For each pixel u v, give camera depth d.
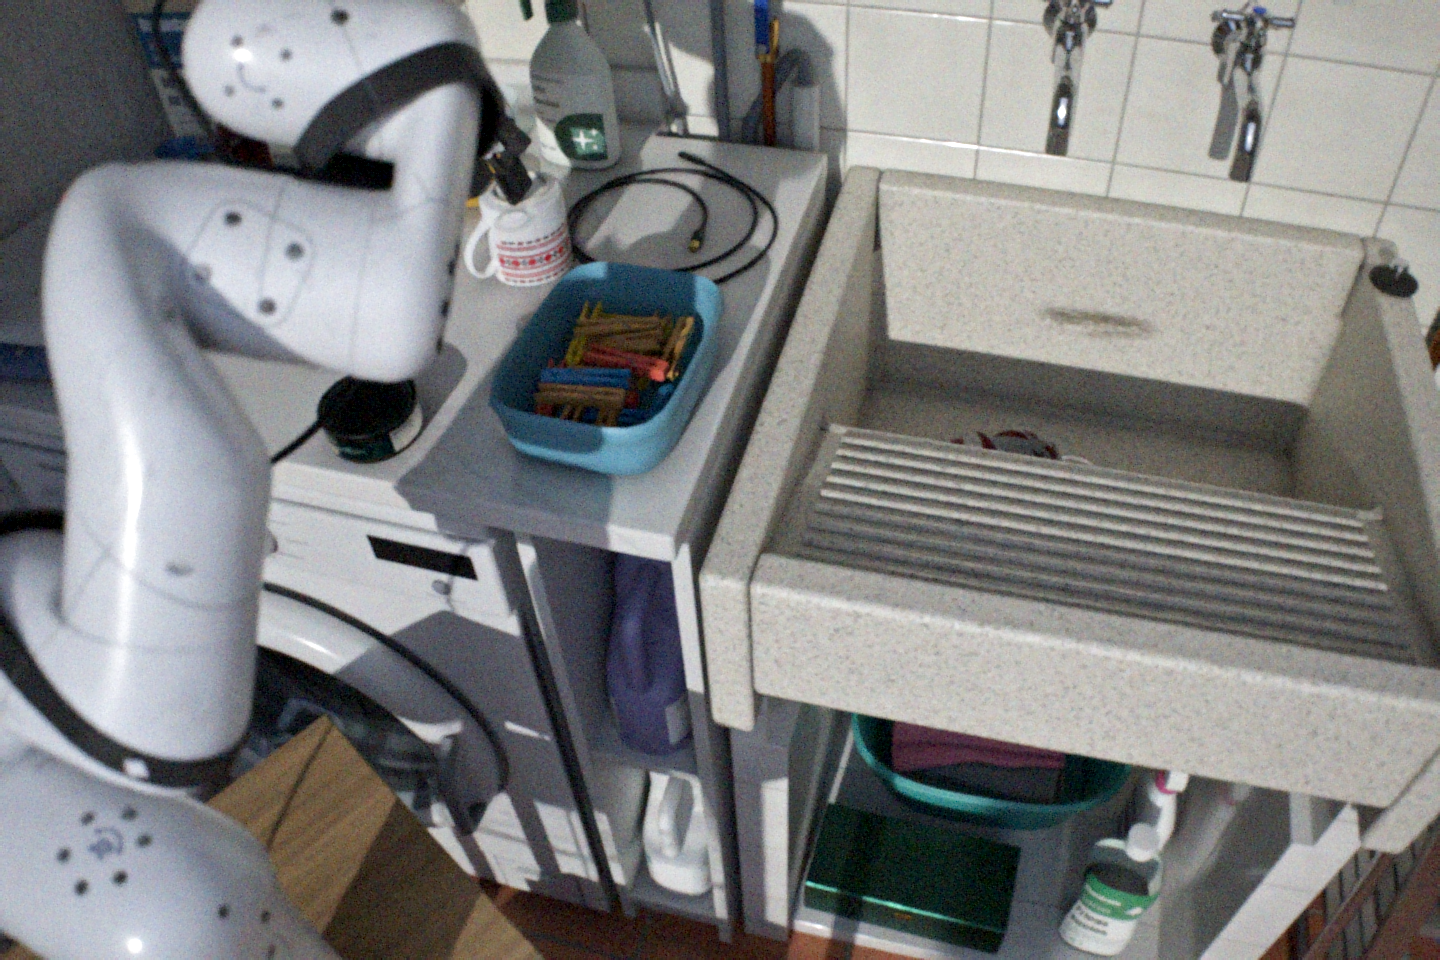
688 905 1.454
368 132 0.509
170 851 0.455
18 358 0.995
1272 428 1.293
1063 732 0.862
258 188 0.459
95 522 0.412
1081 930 1.356
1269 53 1.030
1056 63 0.989
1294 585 0.857
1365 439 1.034
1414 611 0.837
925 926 1.406
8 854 0.455
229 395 0.440
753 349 0.990
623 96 1.257
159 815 0.470
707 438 0.895
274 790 0.816
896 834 1.458
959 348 1.350
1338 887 1.237
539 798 1.277
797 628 0.859
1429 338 1.191
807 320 1.058
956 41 1.122
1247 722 0.791
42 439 1.031
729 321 0.999
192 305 0.450
